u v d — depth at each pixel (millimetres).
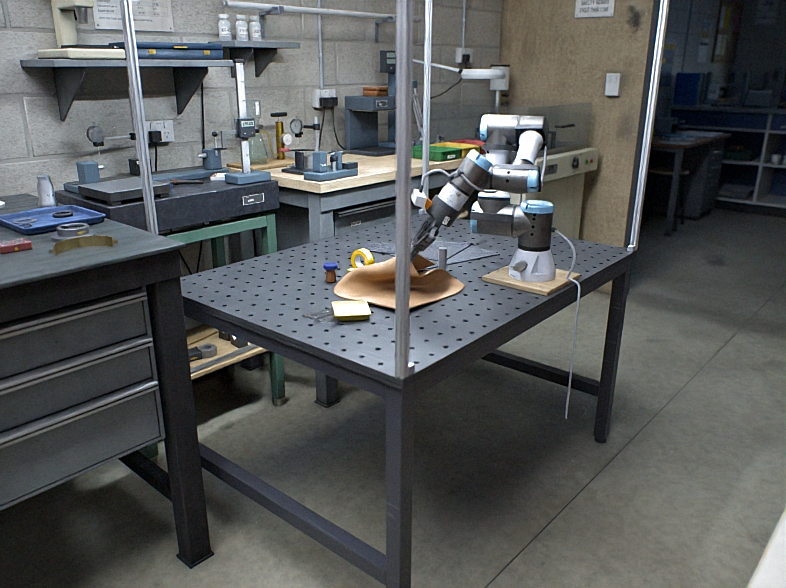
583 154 3479
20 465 1366
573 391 2715
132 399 1532
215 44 2277
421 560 1784
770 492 2067
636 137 3544
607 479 2135
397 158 1110
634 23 3401
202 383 2779
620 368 2923
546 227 1732
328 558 1790
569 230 3693
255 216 2314
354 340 1416
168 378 1567
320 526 1587
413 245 1587
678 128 6507
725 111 6354
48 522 1926
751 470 2181
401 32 1044
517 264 1736
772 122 5693
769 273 4275
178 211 2050
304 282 1795
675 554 1804
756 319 3492
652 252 4754
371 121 3094
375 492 2069
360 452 2284
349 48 3051
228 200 2181
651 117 1969
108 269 1385
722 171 6538
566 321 3462
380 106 2902
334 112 3071
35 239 1531
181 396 1606
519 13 3818
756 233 5309
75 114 2196
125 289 1425
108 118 2283
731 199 6076
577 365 2952
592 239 3866
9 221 1696
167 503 2014
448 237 2270
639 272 4290
